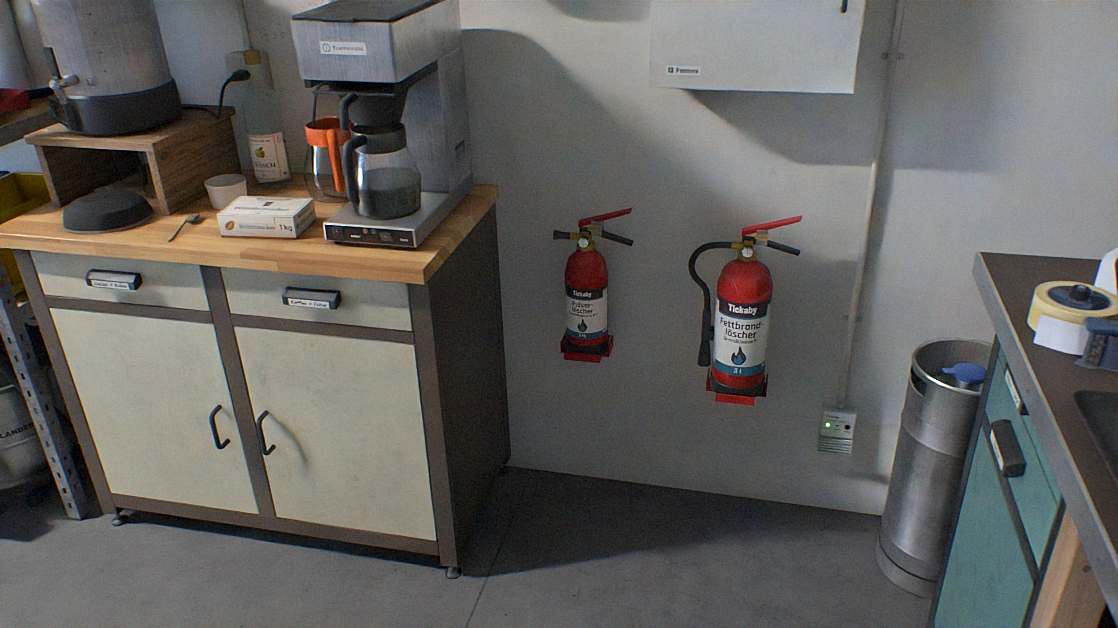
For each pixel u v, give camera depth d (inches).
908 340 80.36
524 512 91.38
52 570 85.68
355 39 61.70
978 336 78.65
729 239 79.84
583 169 79.99
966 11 66.98
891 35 68.93
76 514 91.66
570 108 77.63
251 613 80.10
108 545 88.56
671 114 75.79
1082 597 43.52
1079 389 44.58
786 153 75.05
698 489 93.78
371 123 66.57
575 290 80.25
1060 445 40.65
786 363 84.35
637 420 91.48
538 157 80.47
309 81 64.66
